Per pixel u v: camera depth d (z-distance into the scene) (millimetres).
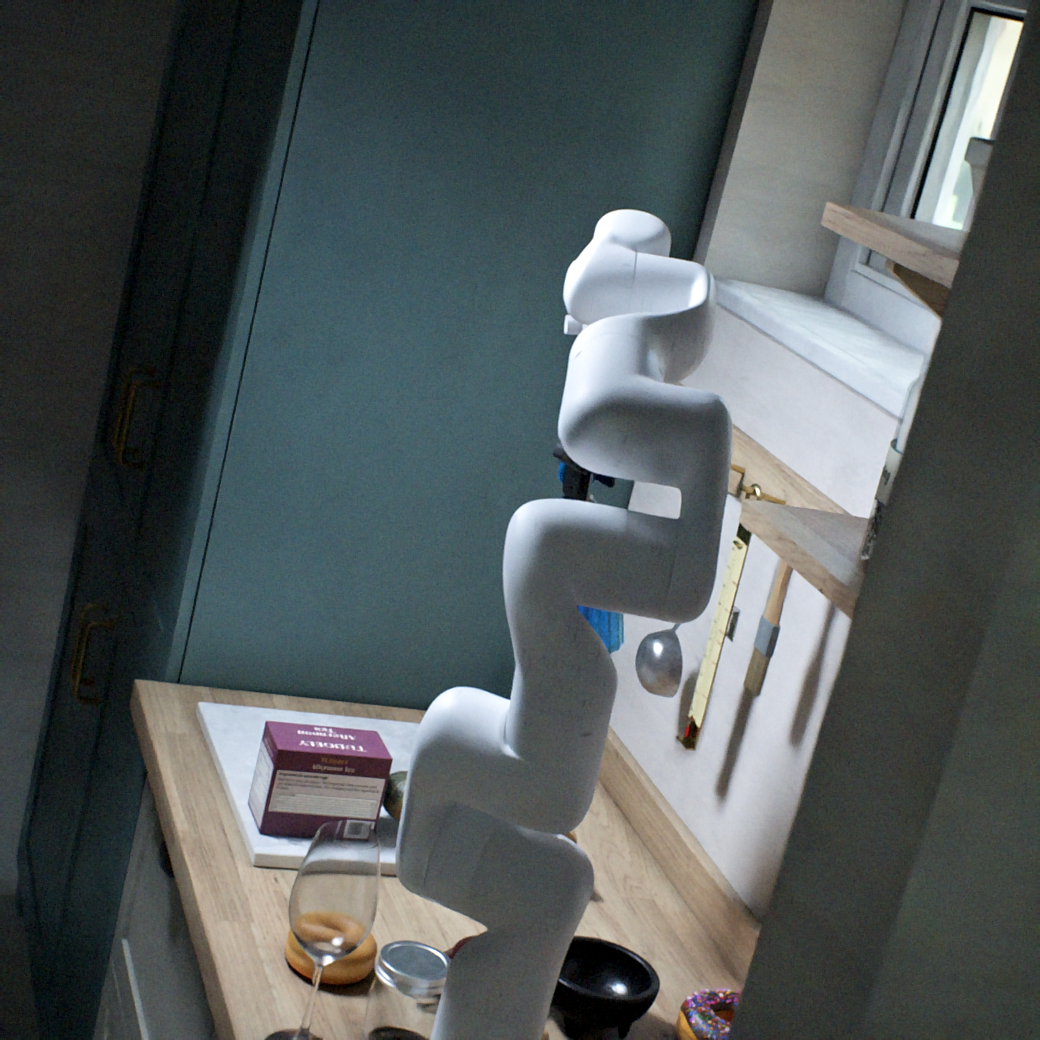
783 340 2445
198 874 2205
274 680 2734
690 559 1646
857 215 1881
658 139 2642
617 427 1675
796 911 904
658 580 1646
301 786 2286
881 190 2645
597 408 1677
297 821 2299
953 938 839
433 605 2766
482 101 2558
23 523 3657
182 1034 2346
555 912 1717
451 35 2519
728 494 2517
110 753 3045
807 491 2288
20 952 3703
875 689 867
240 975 2028
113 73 3448
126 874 2754
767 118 2636
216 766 2465
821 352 2351
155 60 3461
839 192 2700
